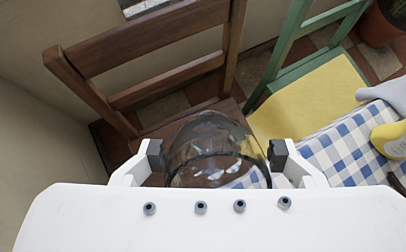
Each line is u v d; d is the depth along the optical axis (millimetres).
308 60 829
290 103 759
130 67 837
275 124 787
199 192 107
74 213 99
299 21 507
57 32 522
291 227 90
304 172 124
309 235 86
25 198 445
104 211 100
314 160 414
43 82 656
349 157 417
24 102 614
